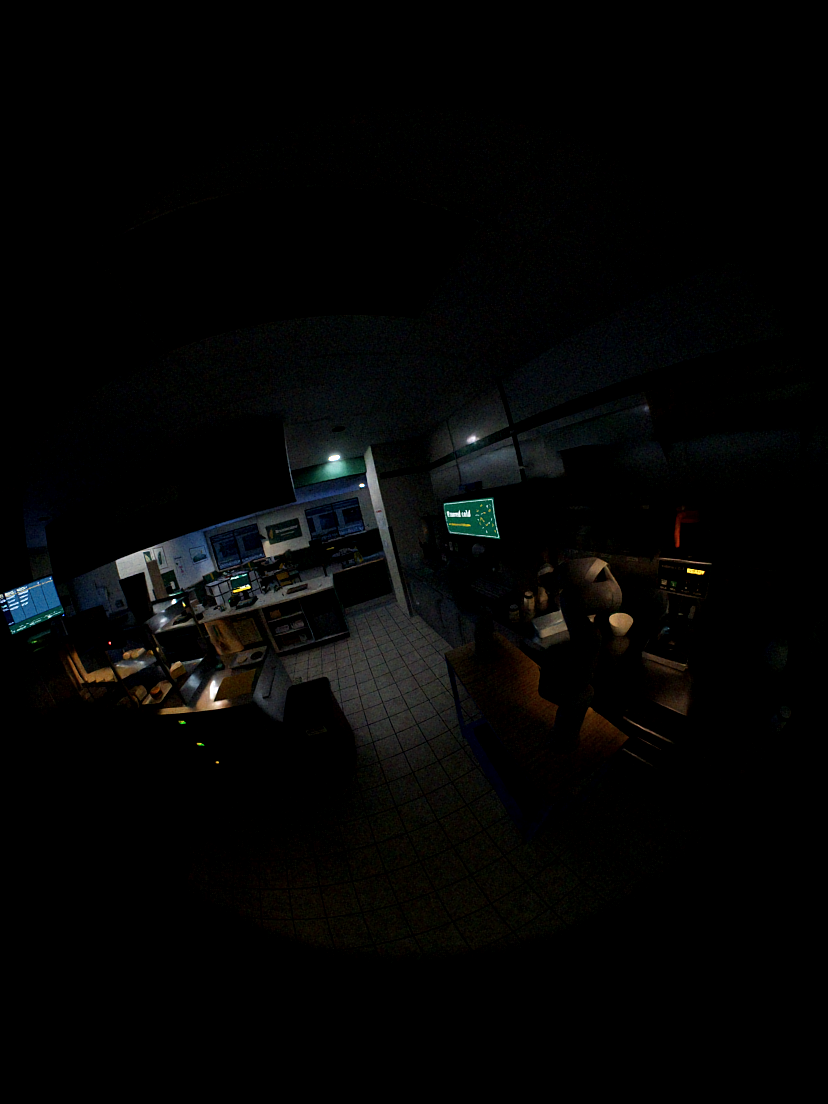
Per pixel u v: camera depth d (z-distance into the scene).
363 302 0.680
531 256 0.449
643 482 0.934
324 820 0.690
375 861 0.435
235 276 0.331
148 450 0.967
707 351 0.322
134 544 1.115
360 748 1.334
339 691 2.068
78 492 0.646
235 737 0.863
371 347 1.038
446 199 0.242
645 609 0.916
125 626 0.668
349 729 1.470
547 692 0.495
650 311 0.480
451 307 0.801
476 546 0.957
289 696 1.333
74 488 0.574
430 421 2.678
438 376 1.548
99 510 0.897
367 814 0.763
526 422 1.650
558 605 0.881
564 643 0.992
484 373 1.578
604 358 0.880
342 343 0.937
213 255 0.214
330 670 2.457
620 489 1.092
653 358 0.614
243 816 0.559
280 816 0.653
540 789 0.354
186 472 1.323
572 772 0.362
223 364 0.722
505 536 1.529
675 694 0.390
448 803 0.803
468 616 1.065
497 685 0.864
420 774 1.057
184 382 0.671
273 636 2.756
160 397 0.644
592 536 1.247
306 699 1.468
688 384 0.417
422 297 0.709
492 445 2.113
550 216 0.239
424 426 2.844
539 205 0.208
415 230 0.359
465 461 2.590
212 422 1.150
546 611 1.336
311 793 0.892
